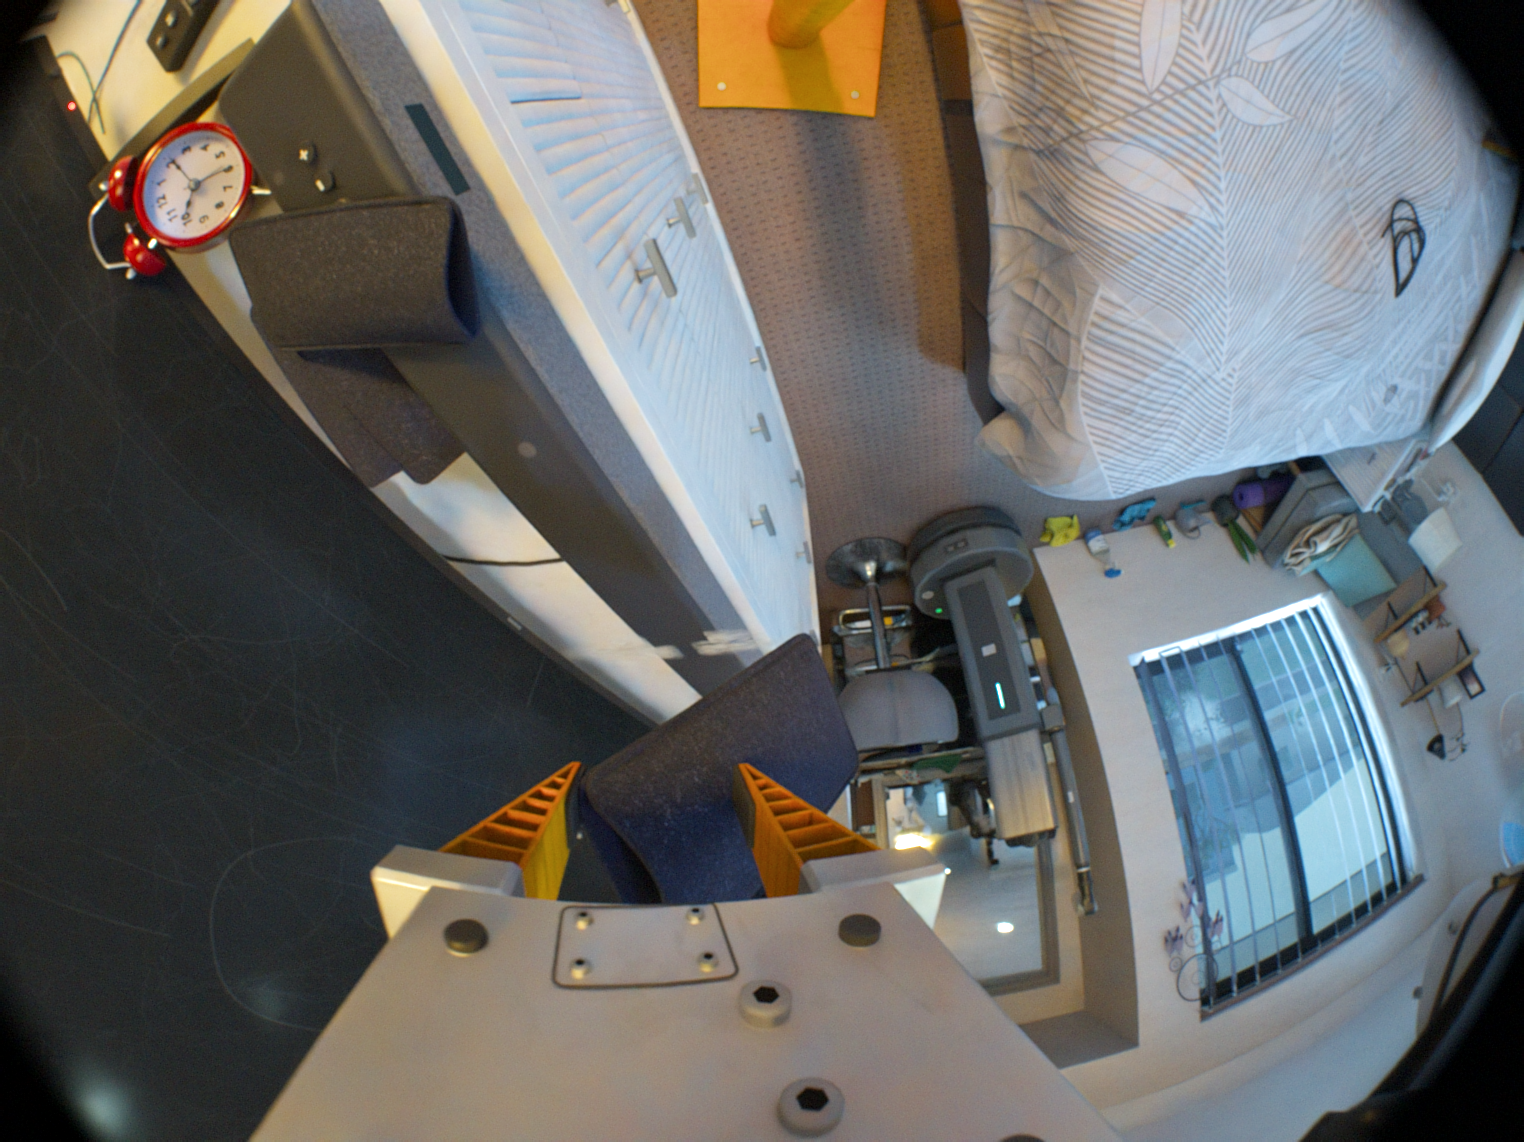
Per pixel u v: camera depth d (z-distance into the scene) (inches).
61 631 3.33
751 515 28.76
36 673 2.57
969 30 16.20
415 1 4.25
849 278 43.60
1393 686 30.48
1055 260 23.85
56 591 3.31
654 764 5.85
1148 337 22.36
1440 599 21.39
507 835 3.63
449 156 6.69
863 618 97.94
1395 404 17.73
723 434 25.78
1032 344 31.78
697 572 17.69
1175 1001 28.01
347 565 11.75
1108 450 30.42
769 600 29.71
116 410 4.77
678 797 5.61
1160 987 30.47
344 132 4.76
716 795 6.03
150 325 5.32
